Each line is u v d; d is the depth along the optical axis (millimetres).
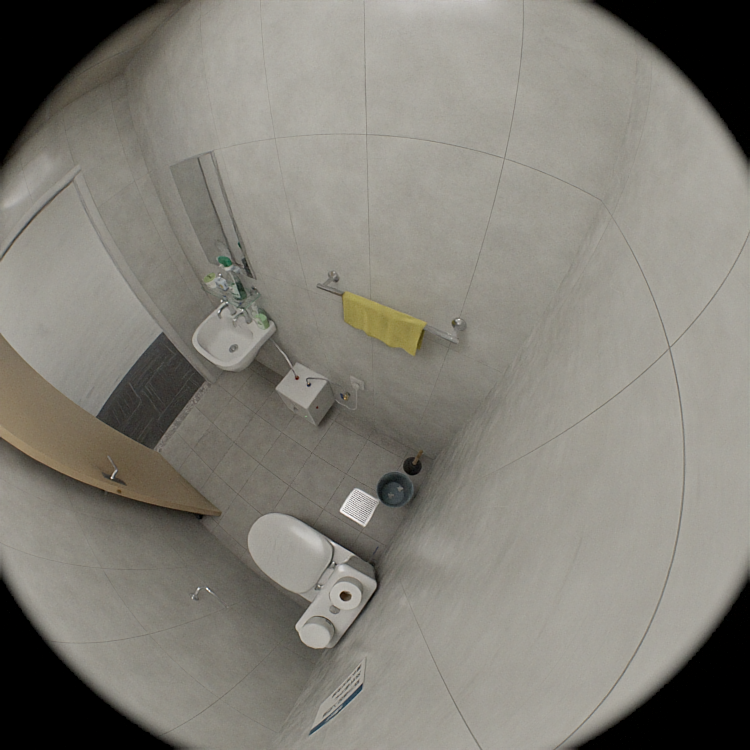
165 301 1412
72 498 494
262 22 172
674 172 77
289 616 1028
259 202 742
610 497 122
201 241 1119
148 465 1281
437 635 210
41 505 274
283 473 1757
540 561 157
